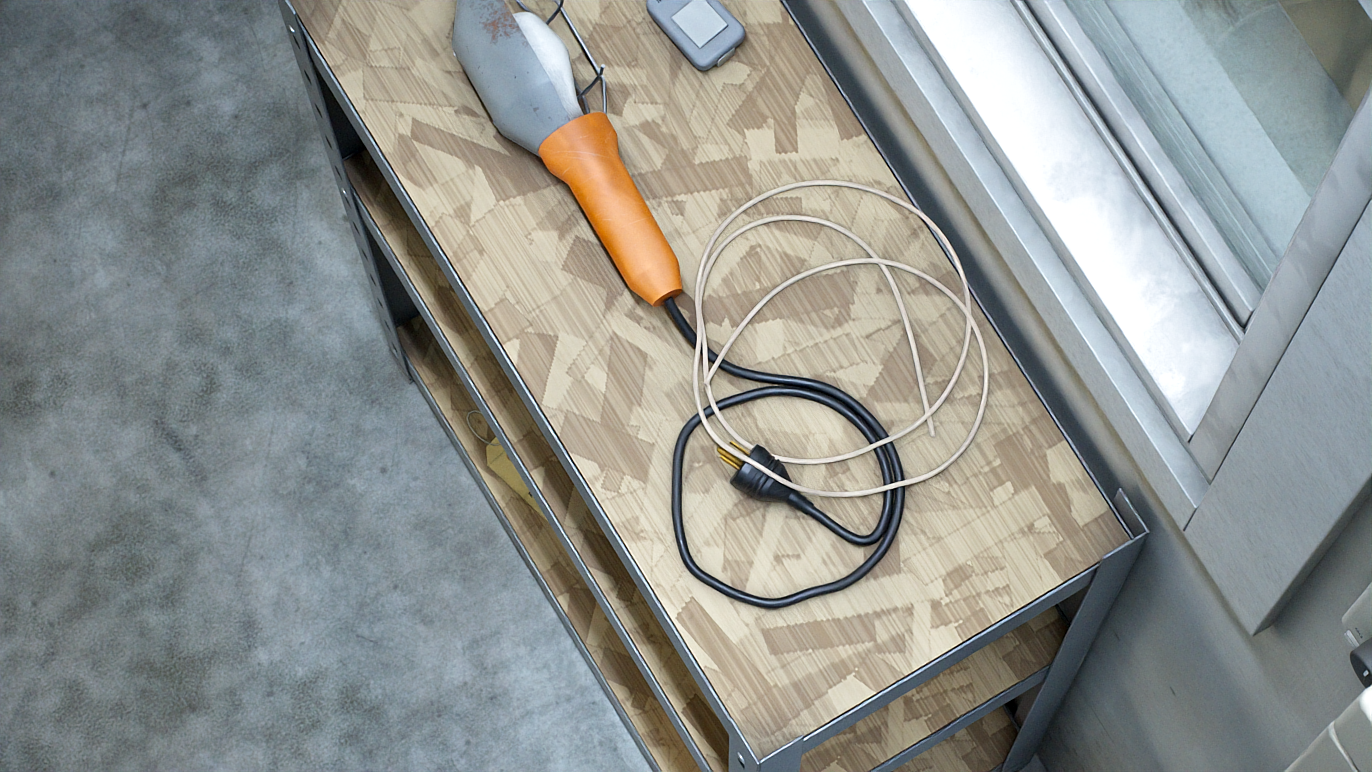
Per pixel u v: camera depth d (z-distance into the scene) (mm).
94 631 3510
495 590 3521
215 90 3635
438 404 3480
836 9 2567
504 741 3488
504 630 3512
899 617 2537
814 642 2533
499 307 2587
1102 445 2548
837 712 2522
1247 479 2177
